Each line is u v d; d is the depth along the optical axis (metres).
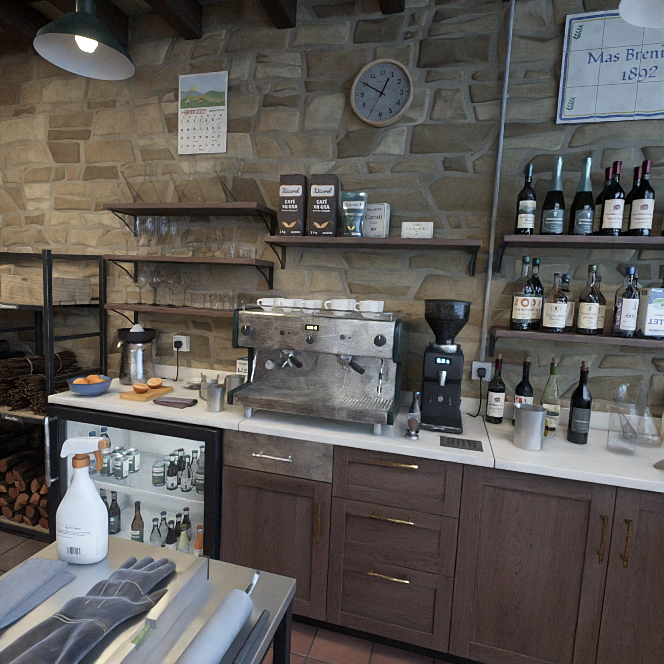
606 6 1.816
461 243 1.817
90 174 2.576
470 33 1.968
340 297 2.237
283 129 2.235
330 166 2.192
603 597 1.502
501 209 1.997
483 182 2.003
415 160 2.073
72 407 2.045
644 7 1.042
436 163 2.058
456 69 1.998
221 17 2.270
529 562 1.561
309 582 1.807
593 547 1.491
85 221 2.626
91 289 2.664
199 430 1.829
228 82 2.303
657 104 1.782
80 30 1.227
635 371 1.913
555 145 1.908
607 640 1.506
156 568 0.874
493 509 1.578
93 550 0.904
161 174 2.461
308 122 2.194
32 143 2.685
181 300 2.501
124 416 1.949
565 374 1.990
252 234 2.334
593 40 1.822
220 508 1.911
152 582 0.827
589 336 1.720
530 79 1.920
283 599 0.833
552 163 1.915
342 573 1.756
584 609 1.517
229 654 0.705
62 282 2.367
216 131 2.320
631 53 1.790
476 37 1.955
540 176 1.944
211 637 0.671
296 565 1.817
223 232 2.379
